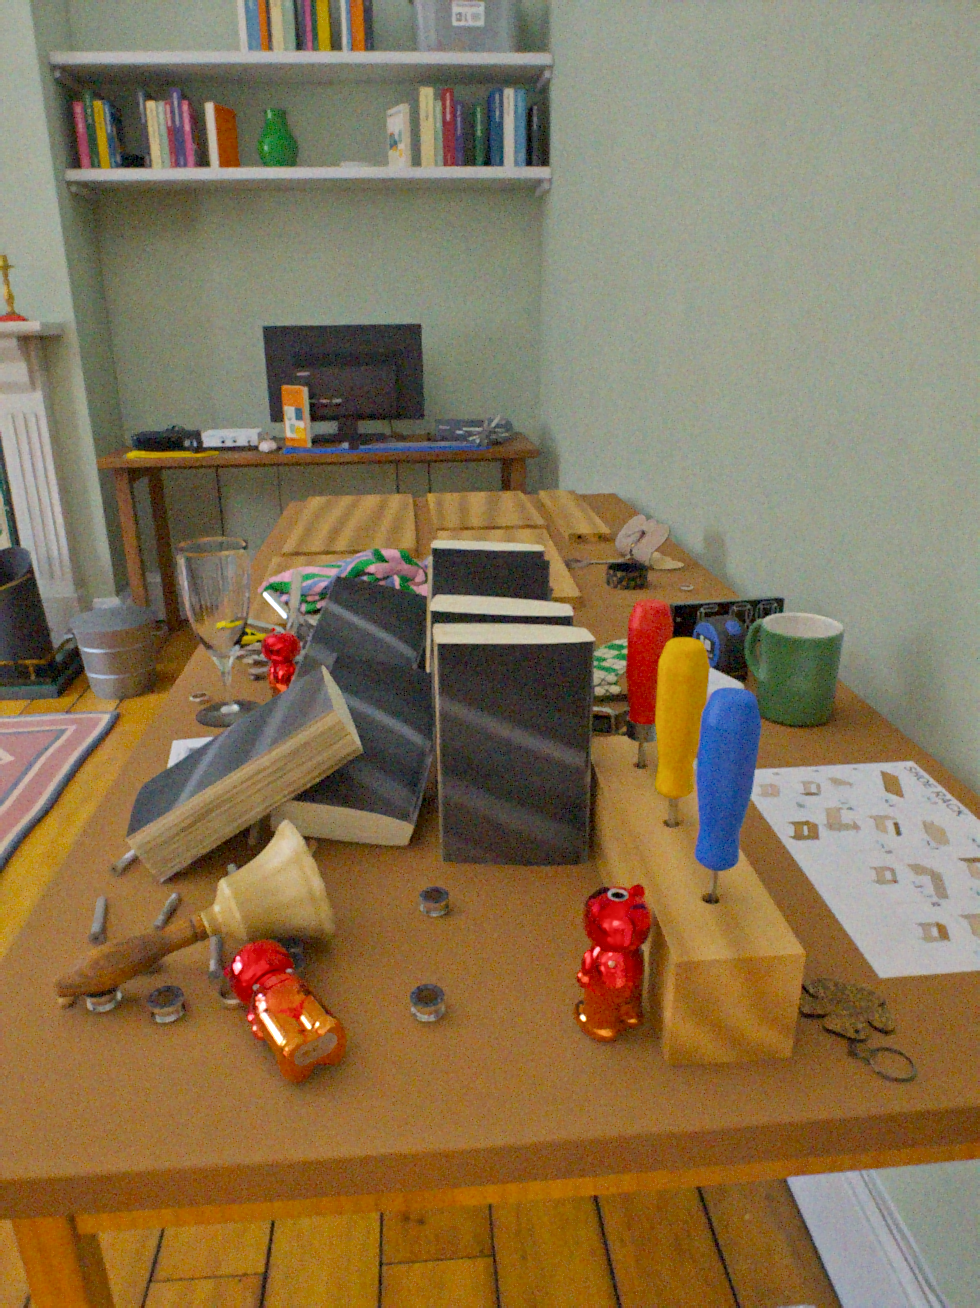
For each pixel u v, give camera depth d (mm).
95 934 603
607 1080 493
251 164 3190
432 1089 489
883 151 949
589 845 715
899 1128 474
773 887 659
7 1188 440
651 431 1922
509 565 845
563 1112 473
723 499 1493
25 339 2925
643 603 645
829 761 845
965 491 834
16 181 2835
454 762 667
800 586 1206
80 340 3031
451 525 1745
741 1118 468
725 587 1392
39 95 2762
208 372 3413
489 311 3421
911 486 925
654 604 643
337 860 699
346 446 3103
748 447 1372
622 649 1123
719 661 1023
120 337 3346
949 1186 898
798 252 1168
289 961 541
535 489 3664
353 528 1729
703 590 1378
